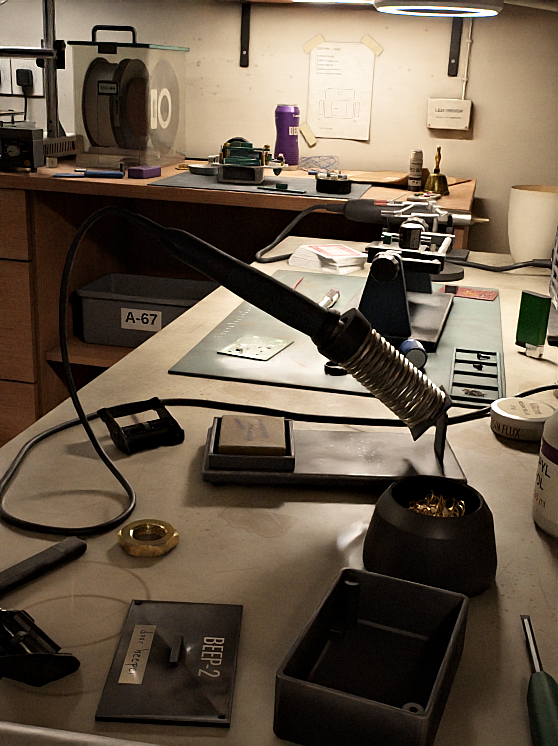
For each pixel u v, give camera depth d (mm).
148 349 850
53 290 1902
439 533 453
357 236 2131
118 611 443
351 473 578
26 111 2243
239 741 361
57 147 2001
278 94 2110
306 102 2101
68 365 582
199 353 835
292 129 2006
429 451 617
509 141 2022
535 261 1228
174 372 785
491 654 423
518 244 1295
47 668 383
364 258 1229
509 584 482
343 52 2046
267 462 576
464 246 1798
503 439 675
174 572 479
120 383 757
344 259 1207
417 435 589
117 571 477
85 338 1964
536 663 403
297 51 2071
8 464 597
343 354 572
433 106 2019
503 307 1067
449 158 2064
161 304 1902
